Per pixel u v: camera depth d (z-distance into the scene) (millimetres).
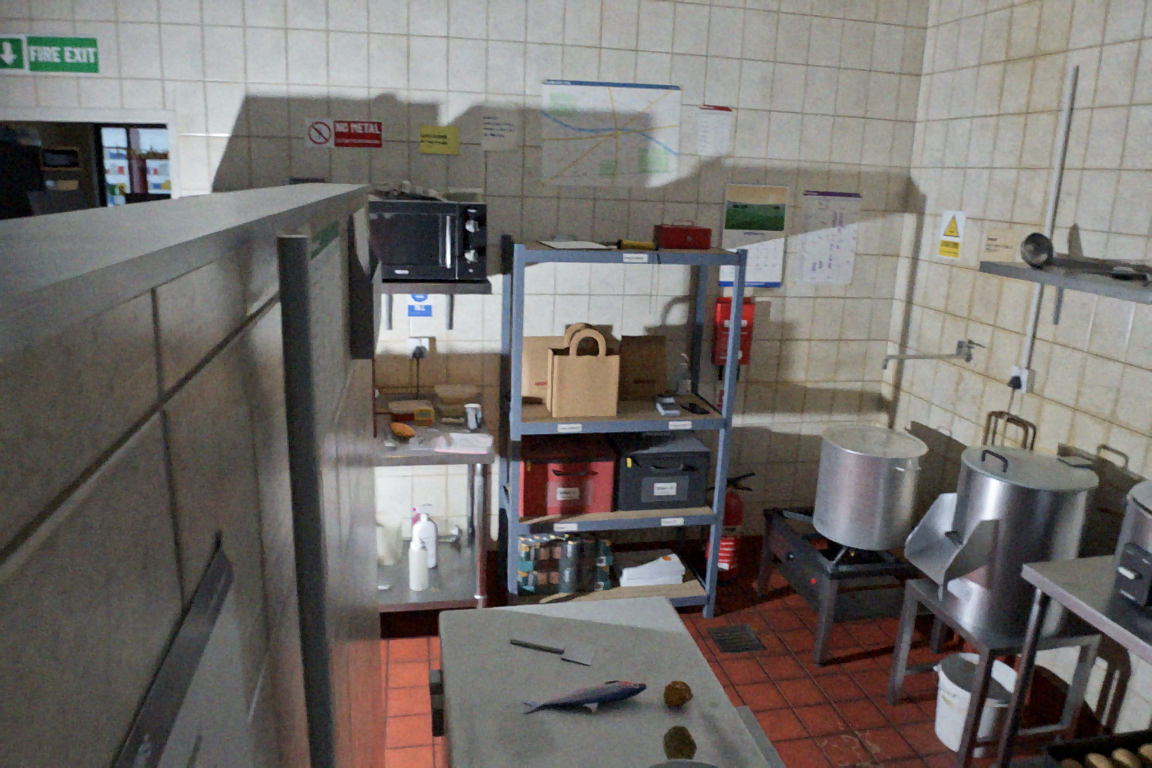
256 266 459
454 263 2838
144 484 261
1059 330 2700
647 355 3345
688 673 1617
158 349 281
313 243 713
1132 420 2409
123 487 242
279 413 532
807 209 3485
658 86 3223
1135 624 1741
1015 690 2088
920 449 3077
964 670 2741
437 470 3462
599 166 3261
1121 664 2439
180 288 306
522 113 3149
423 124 3085
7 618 168
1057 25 2660
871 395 3793
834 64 3343
